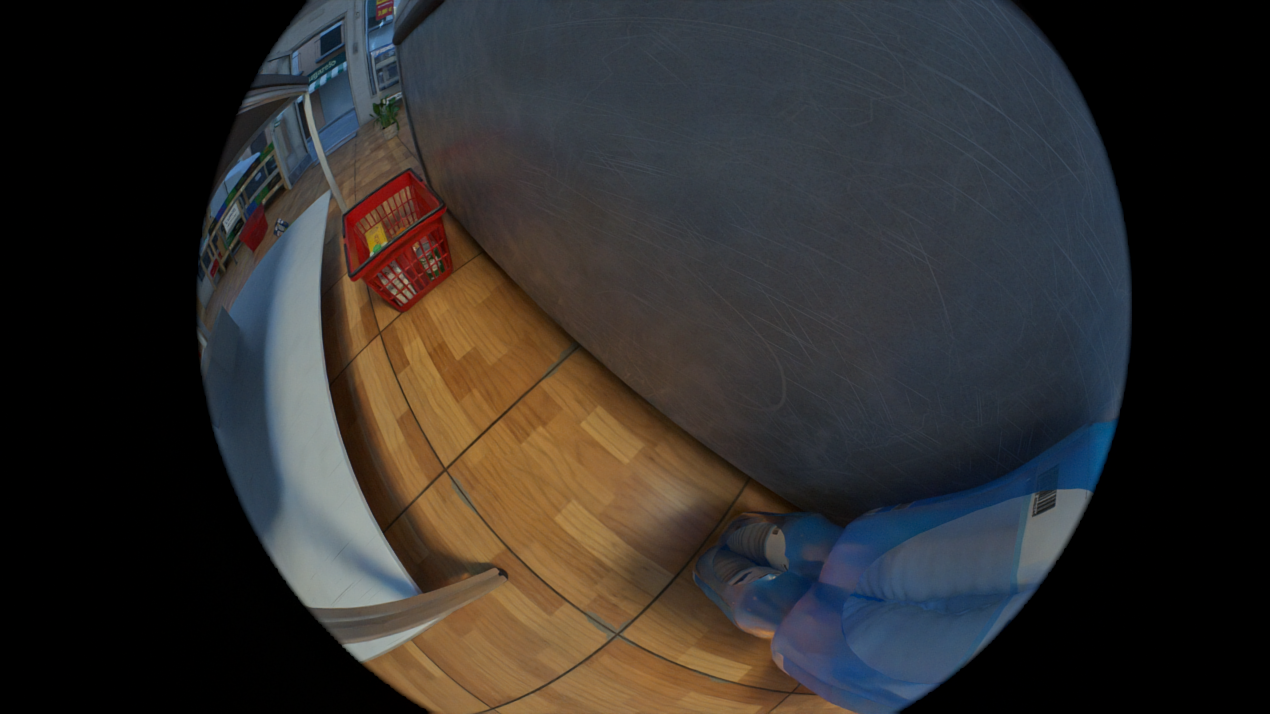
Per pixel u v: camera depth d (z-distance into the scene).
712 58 0.107
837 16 0.060
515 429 0.484
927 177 0.080
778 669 0.200
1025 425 0.069
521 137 0.247
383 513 0.288
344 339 0.486
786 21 0.075
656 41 0.115
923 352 0.123
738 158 0.138
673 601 0.325
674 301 0.254
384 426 0.405
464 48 0.203
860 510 0.266
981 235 0.071
